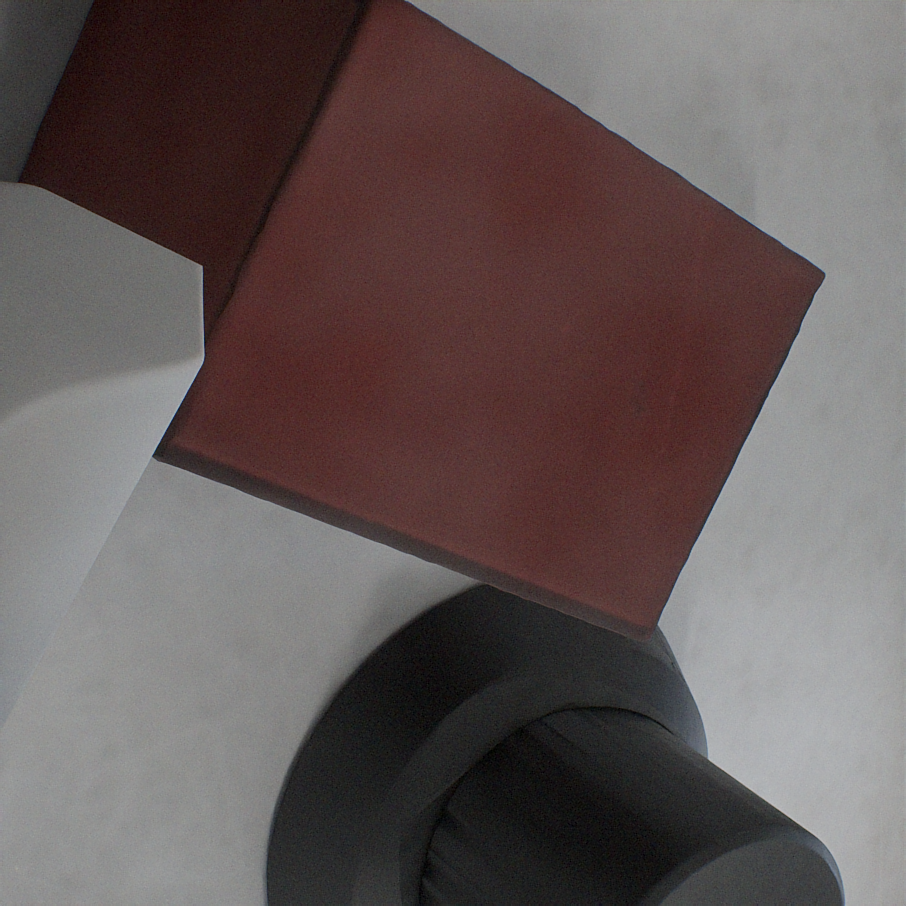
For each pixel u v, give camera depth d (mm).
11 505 77
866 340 302
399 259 178
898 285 302
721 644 306
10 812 235
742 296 208
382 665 260
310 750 259
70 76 203
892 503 320
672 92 259
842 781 340
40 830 239
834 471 308
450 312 184
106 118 195
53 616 95
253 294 170
